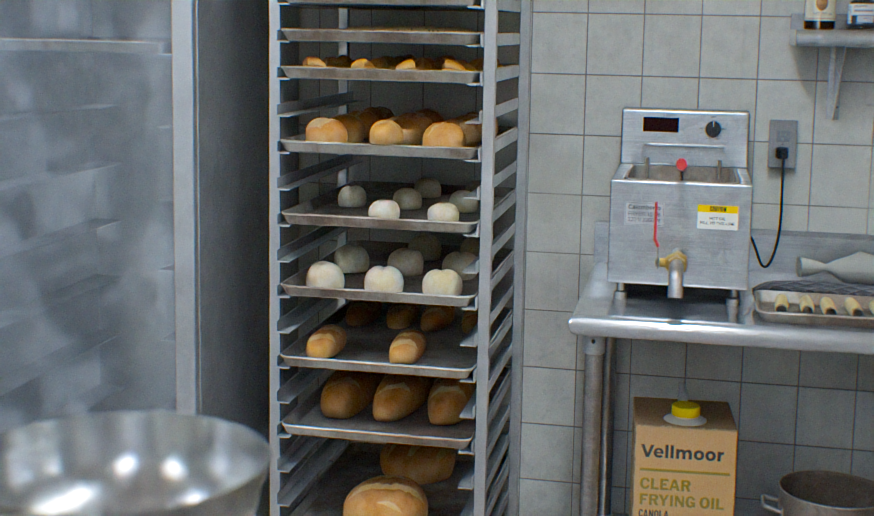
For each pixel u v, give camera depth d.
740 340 2.757
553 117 3.492
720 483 3.046
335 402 3.101
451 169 3.570
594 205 3.502
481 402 2.915
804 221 3.394
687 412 3.063
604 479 3.503
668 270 2.800
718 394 3.503
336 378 3.170
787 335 2.736
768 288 3.062
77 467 1.577
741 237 2.903
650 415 3.127
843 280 3.222
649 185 2.929
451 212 2.912
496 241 3.115
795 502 2.995
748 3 3.347
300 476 3.199
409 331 3.075
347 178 3.517
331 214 3.091
